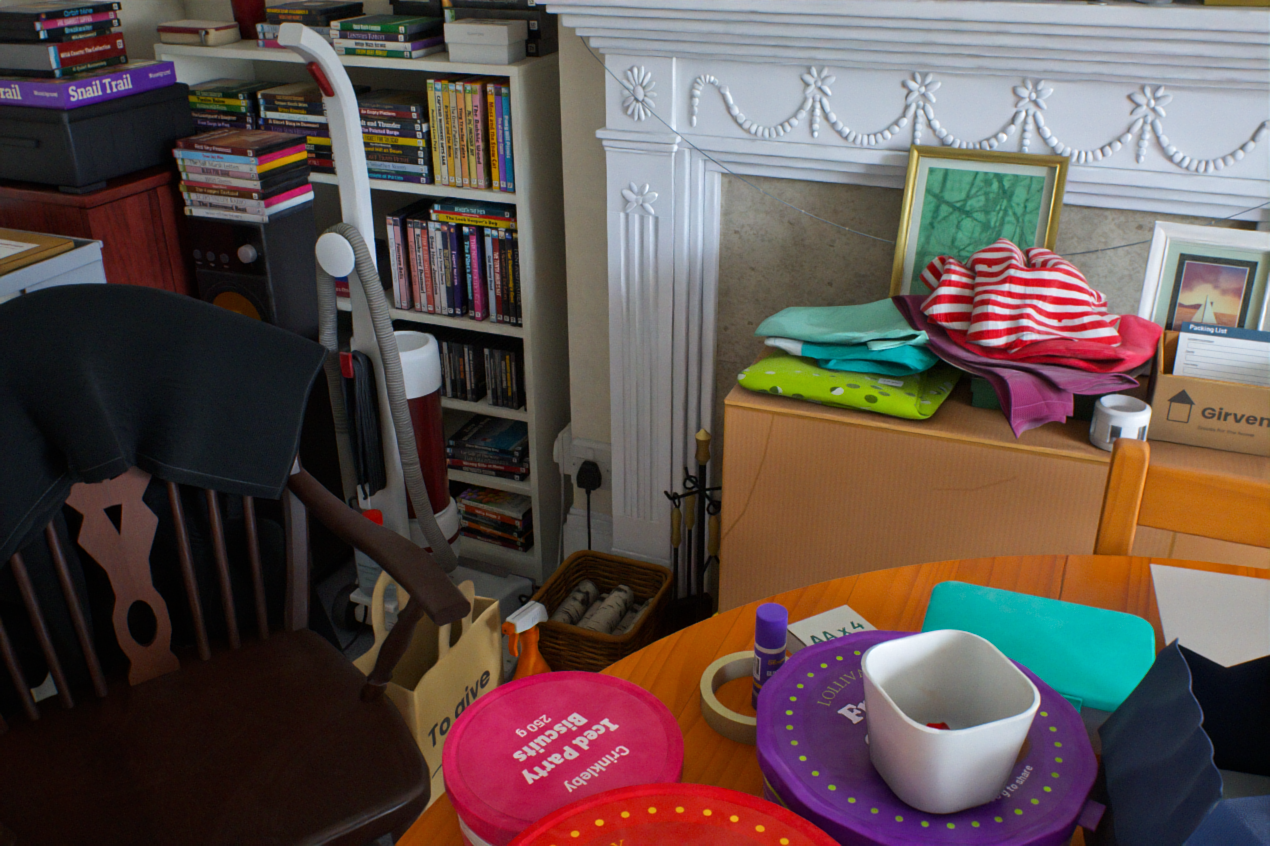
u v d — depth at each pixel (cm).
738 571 159.2
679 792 69.4
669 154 182.9
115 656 146.6
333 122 181.0
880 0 150.8
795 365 151.1
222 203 212.0
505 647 218.2
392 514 210.1
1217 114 152.3
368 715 138.2
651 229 190.1
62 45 199.3
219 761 131.6
